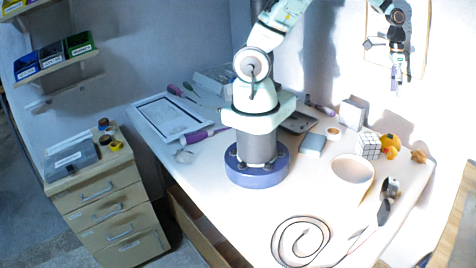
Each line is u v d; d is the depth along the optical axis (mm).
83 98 981
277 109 558
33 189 1657
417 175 591
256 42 479
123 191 907
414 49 585
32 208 1466
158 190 1459
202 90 1175
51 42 780
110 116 1103
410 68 623
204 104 1043
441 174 646
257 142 581
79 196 789
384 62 696
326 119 884
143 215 1014
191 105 1043
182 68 1241
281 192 602
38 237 1239
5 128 2836
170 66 1196
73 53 731
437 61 547
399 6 564
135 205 968
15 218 1348
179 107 1026
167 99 1107
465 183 451
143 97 1175
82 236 848
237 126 567
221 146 781
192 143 797
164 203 1511
